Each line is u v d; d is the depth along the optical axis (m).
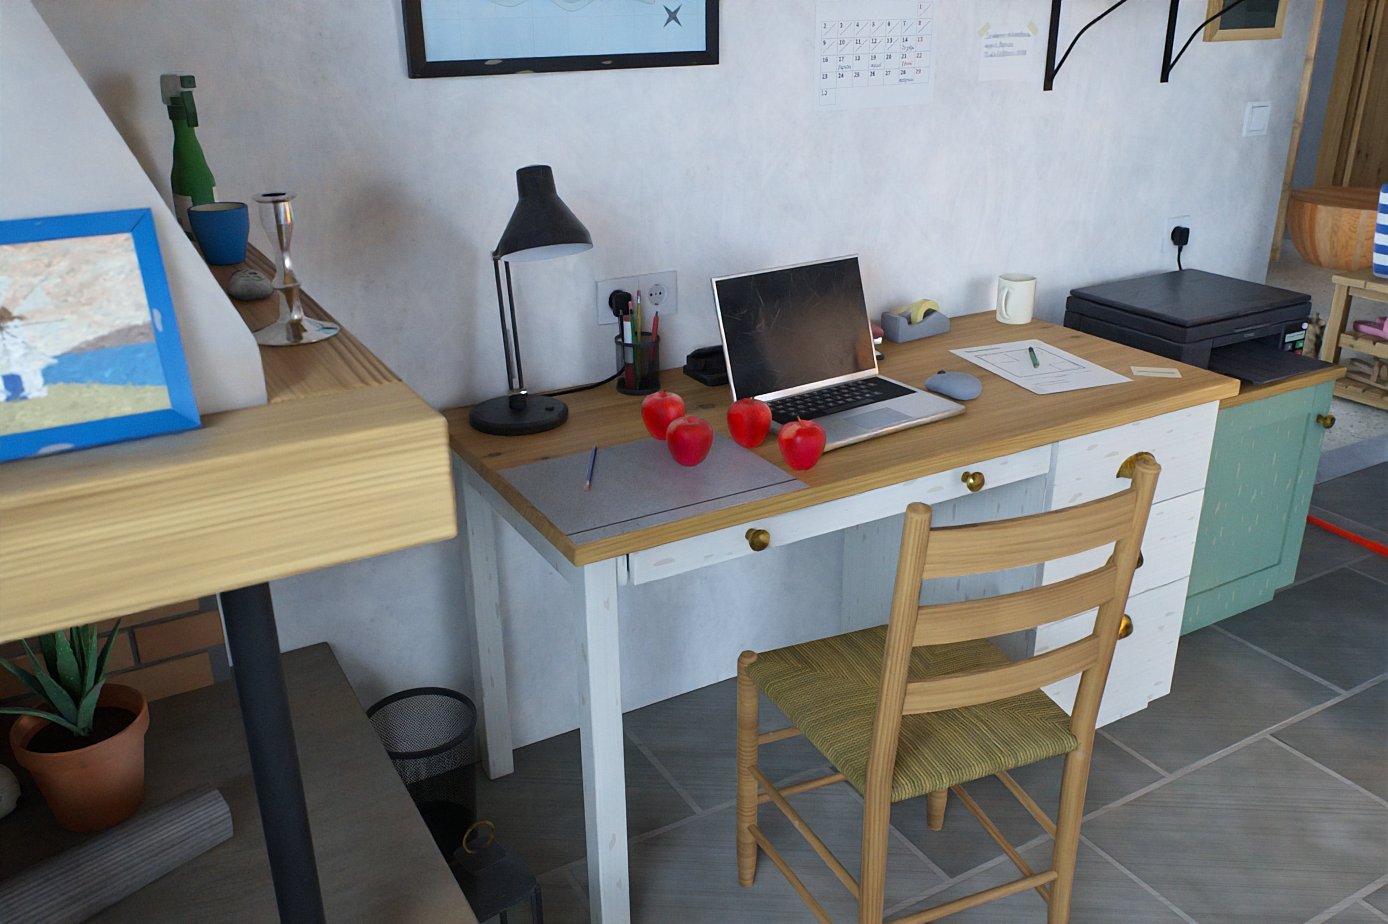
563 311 2.093
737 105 2.134
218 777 1.708
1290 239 6.949
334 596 2.050
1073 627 2.165
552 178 1.660
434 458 0.946
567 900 1.966
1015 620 1.434
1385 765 2.279
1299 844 2.074
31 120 0.897
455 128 1.889
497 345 2.050
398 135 1.848
